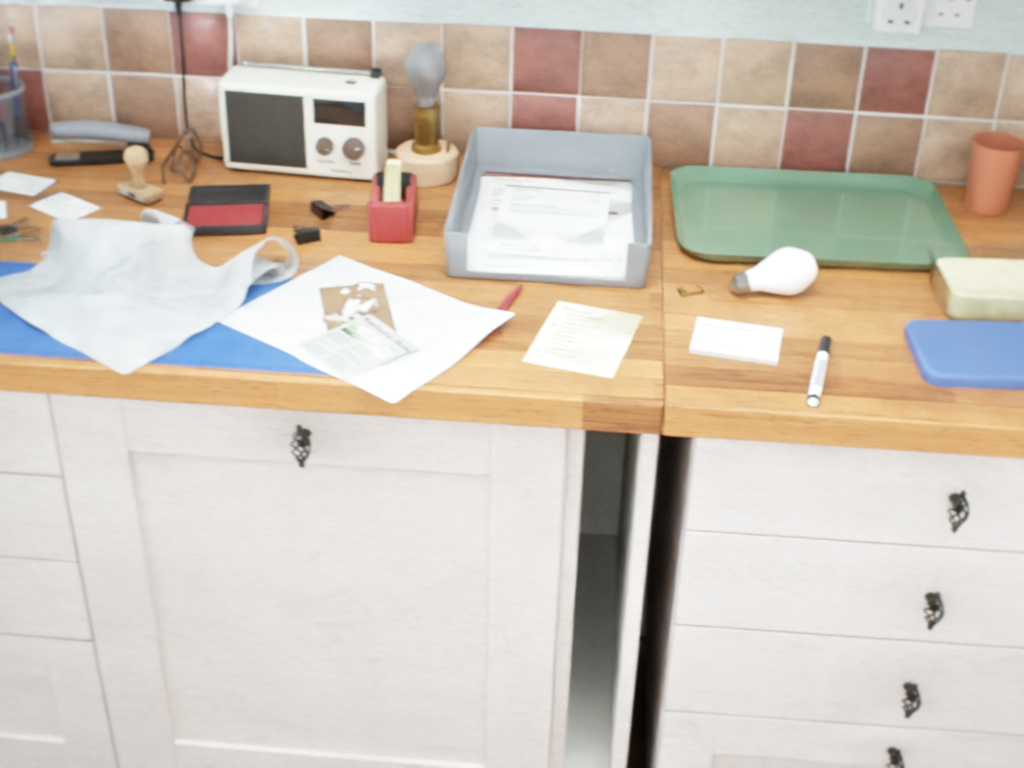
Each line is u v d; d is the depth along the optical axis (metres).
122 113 2.081
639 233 1.860
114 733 1.899
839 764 1.835
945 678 1.730
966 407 1.529
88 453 1.645
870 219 1.923
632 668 1.786
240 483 1.661
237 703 1.860
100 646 1.813
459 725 1.848
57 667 1.840
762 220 1.911
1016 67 1.937
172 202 1.913
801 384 1.560
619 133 2.037
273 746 1.898
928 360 1.580
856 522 1.613
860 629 1.698
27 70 2.058
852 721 1.781
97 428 1.624
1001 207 1.942
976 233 1.899
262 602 1.759
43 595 1.773
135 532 1.704
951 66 1.944
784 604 1.686
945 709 1.758
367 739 1.876
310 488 1.656
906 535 1.617
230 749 1.897
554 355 1.597
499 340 1.623
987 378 1.556
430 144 1.967
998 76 1.946
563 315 1.676
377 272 1.753
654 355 1.604
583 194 1.954
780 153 2.039
